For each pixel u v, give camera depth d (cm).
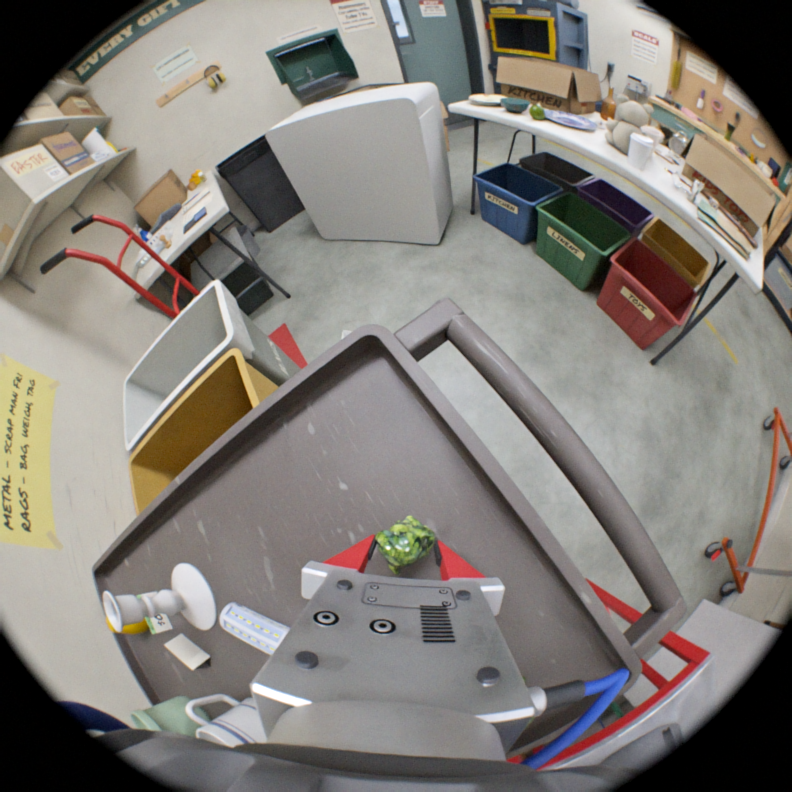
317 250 169.6
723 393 76.7
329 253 165.1
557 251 113.1
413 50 125.0
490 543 19.3
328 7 59.7
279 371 76.8
